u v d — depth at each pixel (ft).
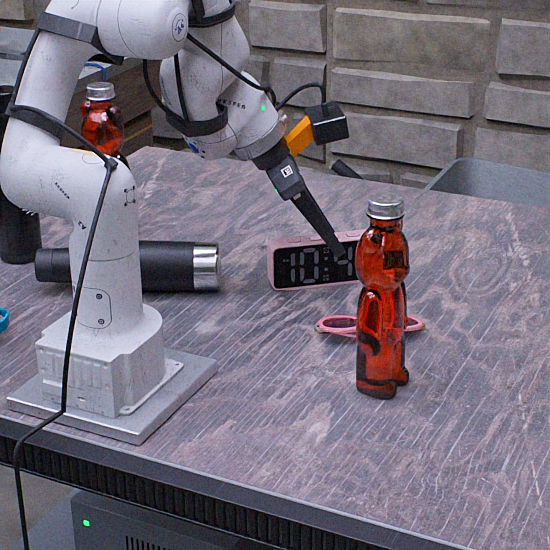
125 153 9.074
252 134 4.932
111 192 4.089
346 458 4.116
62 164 4.149
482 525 3.757
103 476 4.146
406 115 9.218
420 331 4.986
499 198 8.866
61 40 4.317
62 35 4.273
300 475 4.025
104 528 6.046
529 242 5.843
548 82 8.607
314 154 9.780
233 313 5.166
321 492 3.933
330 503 3.876
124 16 4.180
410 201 6.379
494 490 3.930
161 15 4.150
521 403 4.438
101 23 4.231
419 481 3.983
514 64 8.609
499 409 4.401
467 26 8.690
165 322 5.095
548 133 8.760
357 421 4.337
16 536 7.989
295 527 3.822
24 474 8.662
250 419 4.360
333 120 4.980
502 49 8.608
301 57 9.520
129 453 4.182
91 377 4.242
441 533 3.722
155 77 9.161
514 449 4.153
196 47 4.554
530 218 6.132
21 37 9.380
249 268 5.602
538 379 4.601
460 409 4.405
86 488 4.210
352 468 4.059
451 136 9.052
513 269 5.550
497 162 8.848
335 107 5.094
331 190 6.550
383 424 4.316
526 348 4.835
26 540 4.322
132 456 4.163
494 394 4.501
